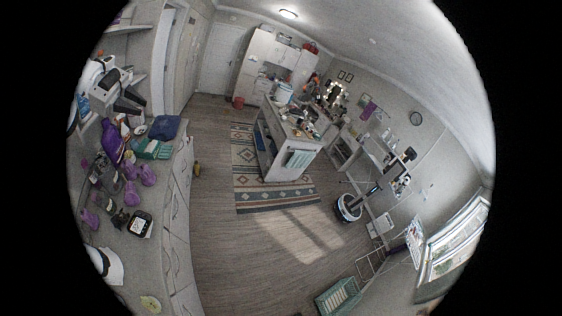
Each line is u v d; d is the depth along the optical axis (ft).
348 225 6.308
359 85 8.878
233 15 5.988
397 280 2.247
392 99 6.443
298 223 5.416
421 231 3.552
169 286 0.759
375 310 1.389
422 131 4.676
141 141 1.792
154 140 1.835
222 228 4.007
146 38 0.913
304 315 2.282
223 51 8.304
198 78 9.199
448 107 2.153
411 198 5.098
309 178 7.876
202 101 9.252
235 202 4.988
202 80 9.510
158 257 0.851
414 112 5.000
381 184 4.686
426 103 4.106
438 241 2.172
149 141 1.833
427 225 3.583
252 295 2.588
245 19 6.595
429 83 2.540
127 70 0.843
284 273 3.560
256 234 4.381
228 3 4.412
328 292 2.950
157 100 4.411
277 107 5.870
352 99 9.667
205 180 5.036
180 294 0.918
